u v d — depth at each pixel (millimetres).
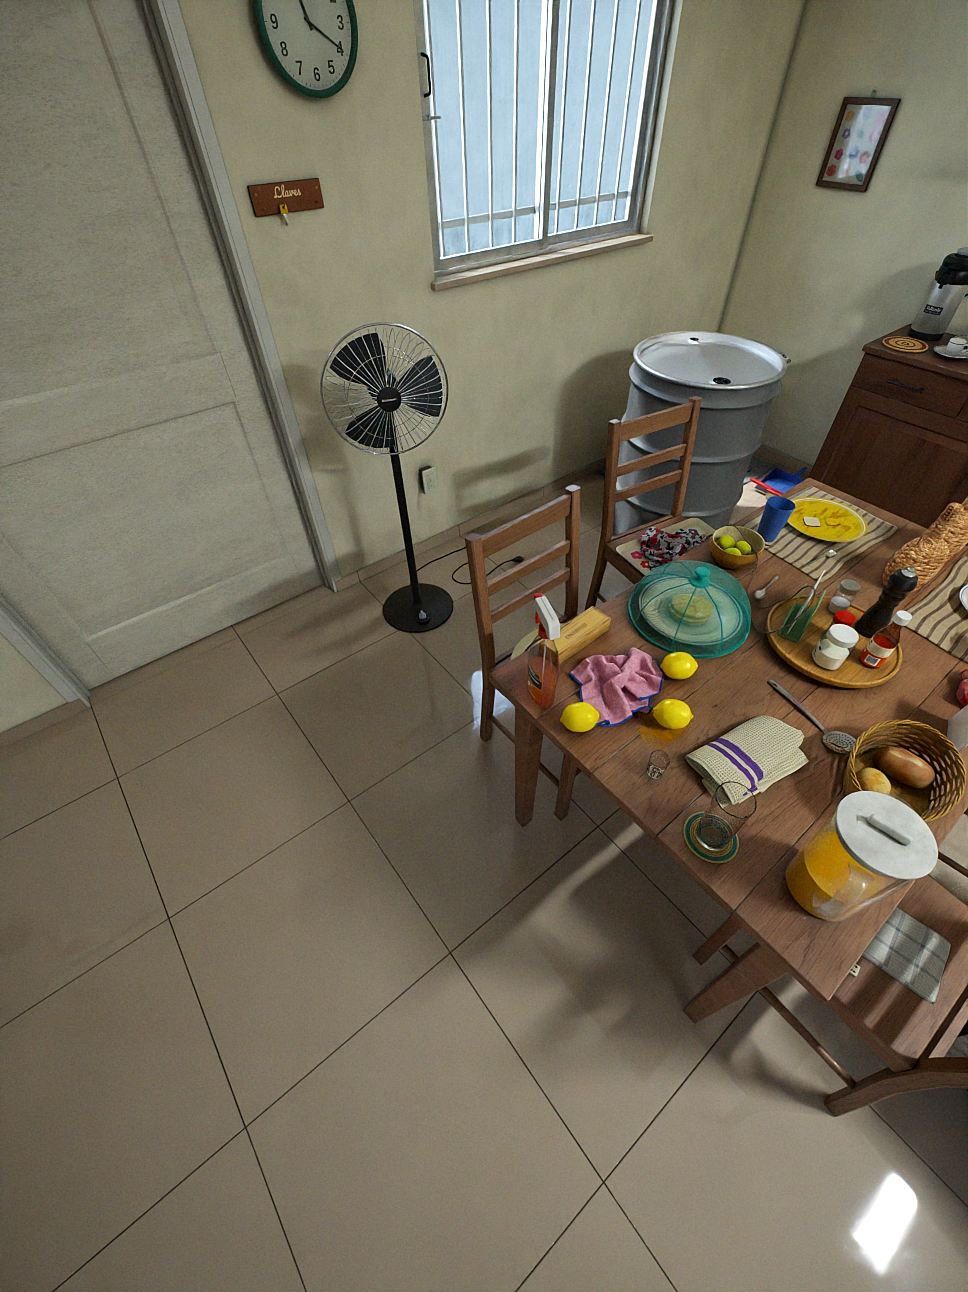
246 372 1908
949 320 2374
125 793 1910
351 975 1525
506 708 2145
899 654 1269
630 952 1559
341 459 2238
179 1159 1273
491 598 2580
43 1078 1377
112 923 1623
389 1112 1327
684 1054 1399
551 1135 1296
